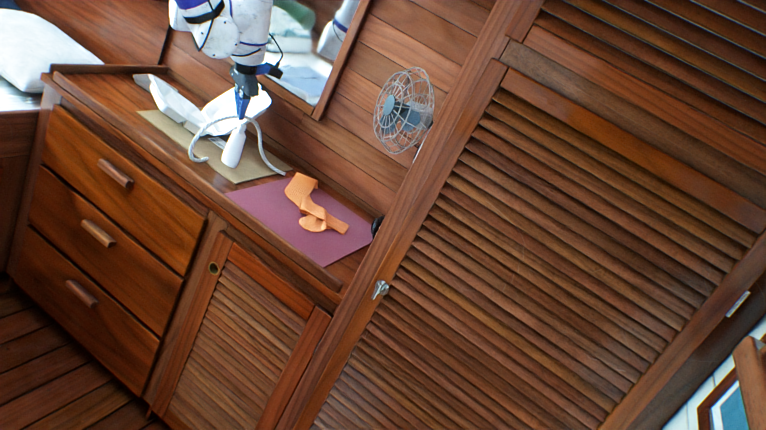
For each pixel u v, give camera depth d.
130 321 1.803
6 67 1.873
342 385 1.310
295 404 1.404
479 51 1.036
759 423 0.289
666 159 0.921
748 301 0.928
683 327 0.962
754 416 0.298
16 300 2.114
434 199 1.112
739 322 0.940
